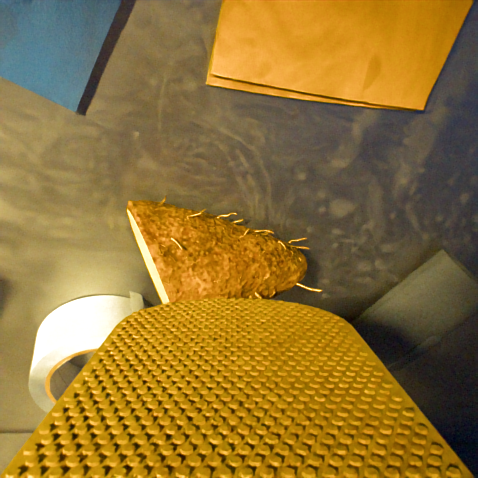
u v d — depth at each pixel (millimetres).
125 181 332
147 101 301
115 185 332
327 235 397
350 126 339
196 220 325
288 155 344
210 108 312
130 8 268
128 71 288
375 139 350
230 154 335
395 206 392
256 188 356
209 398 129
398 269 438
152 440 110
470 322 508
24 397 447
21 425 471
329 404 126
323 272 422
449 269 414
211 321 200
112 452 104
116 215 347
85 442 108
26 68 270
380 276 439
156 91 299
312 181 361
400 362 471
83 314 372
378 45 301
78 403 127
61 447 106
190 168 335
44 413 466
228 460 102
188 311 212
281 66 298
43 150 308
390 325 441
